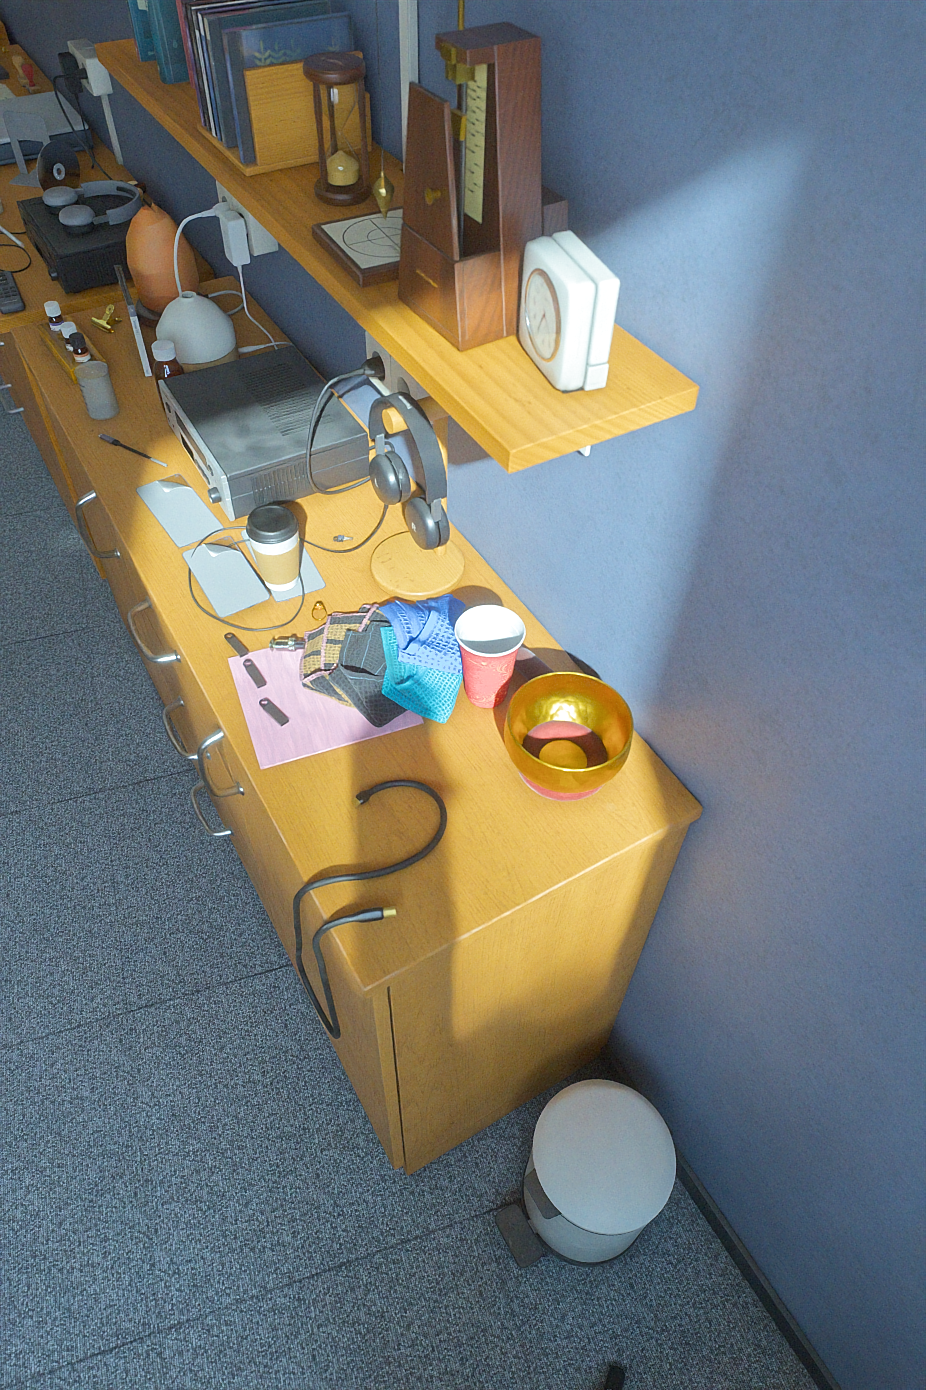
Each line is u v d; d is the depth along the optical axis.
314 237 0.946
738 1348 1.384
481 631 1.106
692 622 0.933
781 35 0.605
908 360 0.614
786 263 0.669
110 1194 1.500
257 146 1.031
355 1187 1.513
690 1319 1.406
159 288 1.622
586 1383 1.353
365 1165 1.534
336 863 0.988
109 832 1.931
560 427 0.747
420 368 0.808
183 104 1.186
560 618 1.175
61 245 1.784
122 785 2.006
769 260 0.681
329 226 0.939
